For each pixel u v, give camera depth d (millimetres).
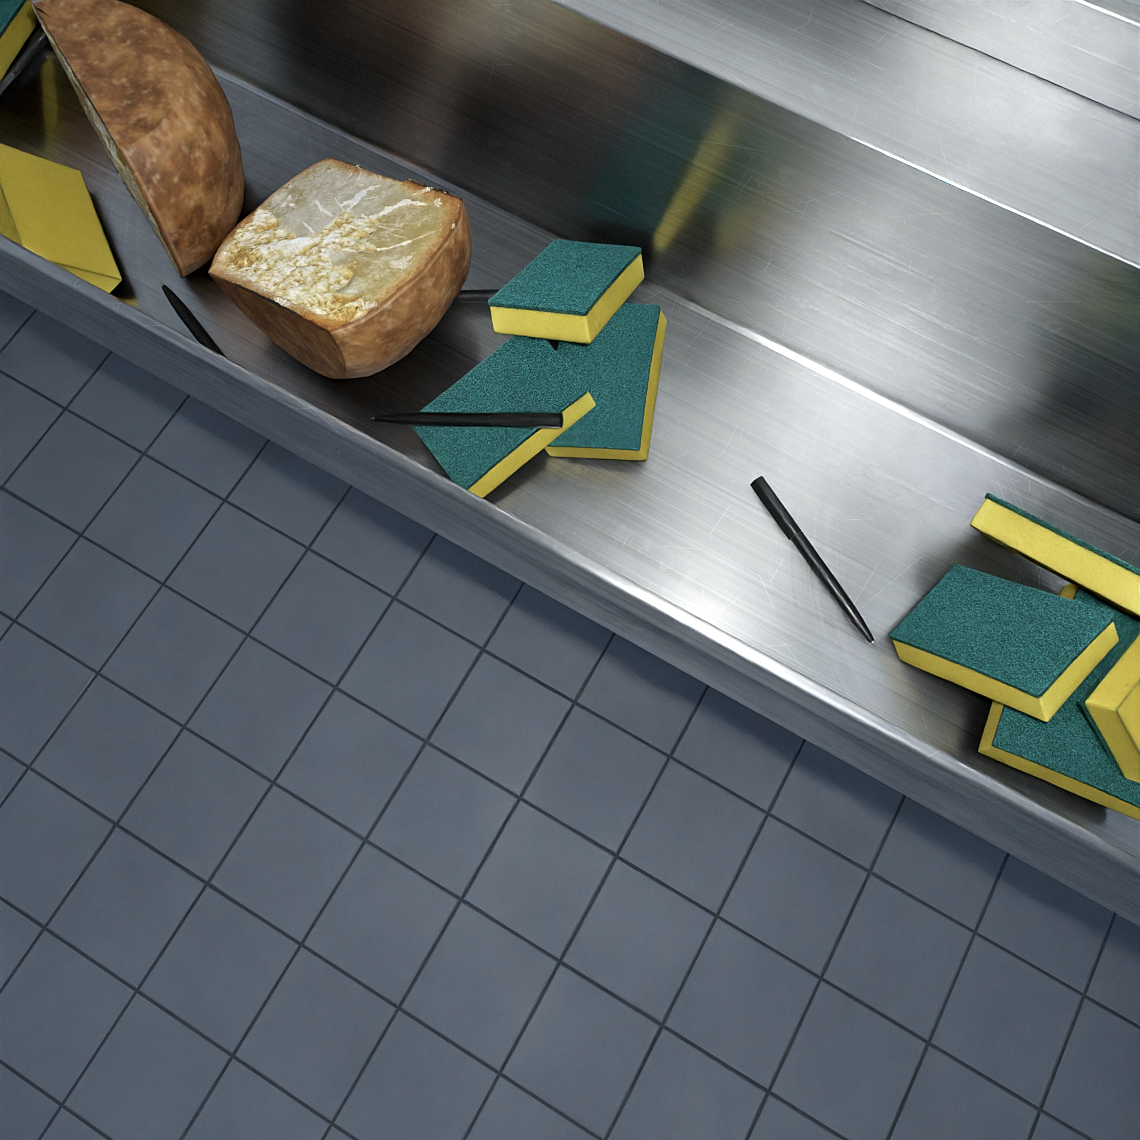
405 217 604
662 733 1267
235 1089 1139
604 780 1248
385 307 567
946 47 539
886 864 1218
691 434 671
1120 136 521
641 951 1186
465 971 1179
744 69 534
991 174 513
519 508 654
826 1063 1149
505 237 719
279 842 1224
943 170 514
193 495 1366
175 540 1345
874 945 1189
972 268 551
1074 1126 1130
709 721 1271
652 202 640
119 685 1284
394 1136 1125
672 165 604
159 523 1353
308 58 700
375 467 481
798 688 428
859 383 680
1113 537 649
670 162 603
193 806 1237
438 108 672
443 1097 1137
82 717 1271
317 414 467
